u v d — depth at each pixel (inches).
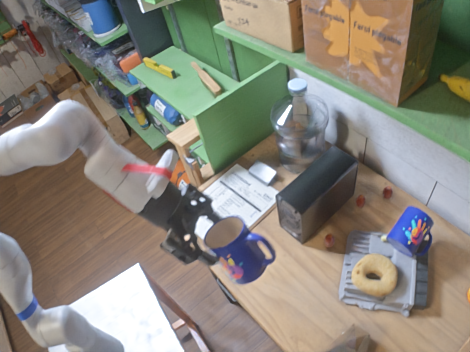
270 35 26.57
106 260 80.44
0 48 125.70
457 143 17.53
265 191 42.72
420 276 30.67
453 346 27.17
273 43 26.92
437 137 18.34
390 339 29.07
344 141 44.44
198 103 54.10
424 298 29.24
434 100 19.97
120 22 67.31
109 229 86.34
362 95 21.57
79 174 102.03
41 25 131.89
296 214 33.73
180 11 57.96
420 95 20.48
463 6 21.23
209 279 72.72
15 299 25.88
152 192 19.11
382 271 30.84
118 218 88.11
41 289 78.08
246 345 62.30
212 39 55.28
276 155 46.45
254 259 23.20
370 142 40.21
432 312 29.64
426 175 35.36
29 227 92.06
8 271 24.83
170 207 21.08
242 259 22.69
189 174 50.44
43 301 75.80
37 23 130.32
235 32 29.77
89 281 77.43
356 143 42.59
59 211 93.77
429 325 28.95
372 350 28.83
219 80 57.09
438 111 19.32
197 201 25.18
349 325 30.81
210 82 53.26
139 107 86.34
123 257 80.16
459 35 22.88
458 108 19.17
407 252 31.03
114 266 78.97
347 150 45.07
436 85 20.81
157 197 19.33
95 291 43.85
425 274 30.67
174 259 77.42
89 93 111.94
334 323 31.26
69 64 149.81
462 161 30.04
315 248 36.79
